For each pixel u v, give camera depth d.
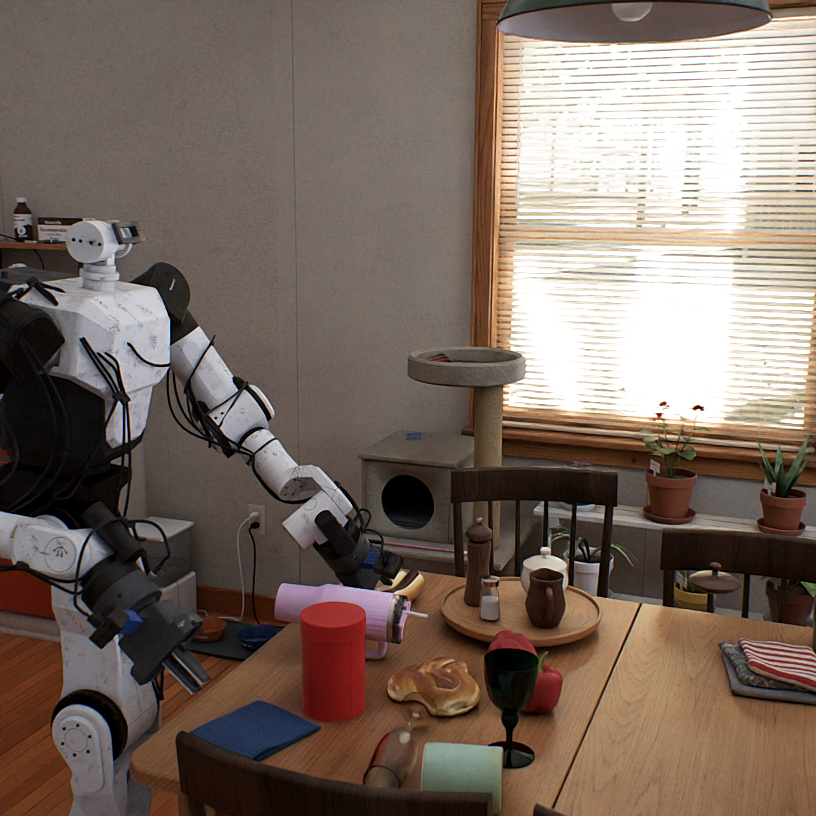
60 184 3.899
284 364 3.707
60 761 2.959
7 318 1.534
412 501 3.449
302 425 3.726
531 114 3.272
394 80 3.381
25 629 3.778
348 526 1.956
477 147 3.305
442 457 3.176
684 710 1.702
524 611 2.014
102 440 1.746
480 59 3.255
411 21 3.327
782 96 3.027
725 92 3.082
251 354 3.747
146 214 3.794
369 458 3.210
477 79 3.266
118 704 1.860
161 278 1.949
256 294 3.696
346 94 3.446
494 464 3.073
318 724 1.646
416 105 3.370
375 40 3.379
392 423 3.602
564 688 1.771
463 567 2.655
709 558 2.179
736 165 3.103
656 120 3.152
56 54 3.803
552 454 3.406
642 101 3.165
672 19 1.666
